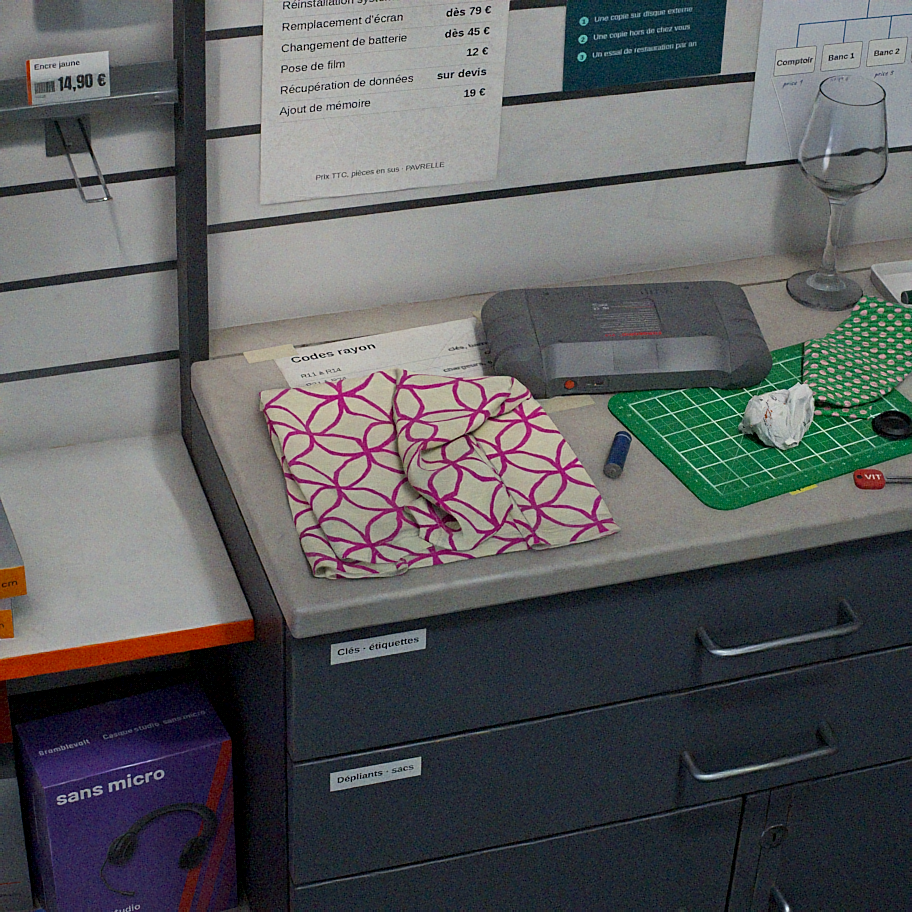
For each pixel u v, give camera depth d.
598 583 1.795
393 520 1.793
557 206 2.073
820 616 1.918
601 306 2.015
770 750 1.987
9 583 1.794
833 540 1.858
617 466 1.863
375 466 1.848
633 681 1.883
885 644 1.965
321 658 1.756
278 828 1.896
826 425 1.948
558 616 1.816
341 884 1.897
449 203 2.032
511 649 1.818
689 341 1.977
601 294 2.029
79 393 2.005
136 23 1.837
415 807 1.877
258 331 2.019
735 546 1.824
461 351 2.012
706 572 1.845
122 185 1.911
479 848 1.929
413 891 1.931
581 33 1.984
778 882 2.091
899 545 1.905
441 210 2.033
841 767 2.033
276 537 1.779
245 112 1.915
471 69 1.966
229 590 1.878
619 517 1.828
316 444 1.864
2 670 1.792
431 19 1.927
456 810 1.895
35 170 1.876
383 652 1.773
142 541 1.924
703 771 1.972
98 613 1.842
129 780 1.947
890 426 1.947
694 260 2.158
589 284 2.120
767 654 1.921
